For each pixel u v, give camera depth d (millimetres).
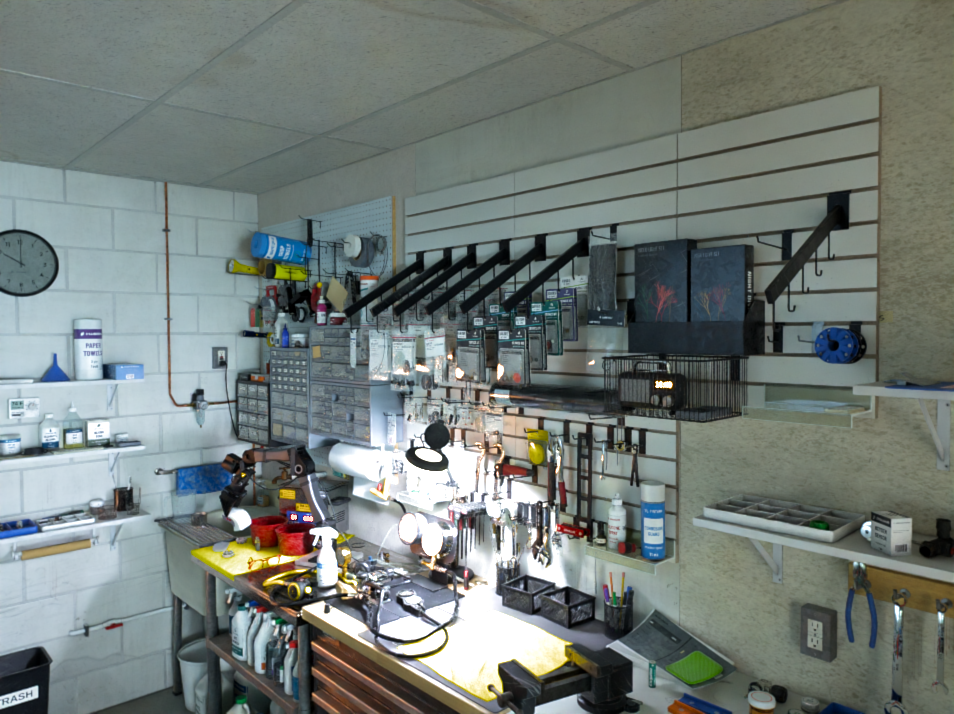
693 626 1991
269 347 3834
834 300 1671
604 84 2170
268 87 2217
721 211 1890
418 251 2854
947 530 1428
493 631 2142
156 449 3600
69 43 1872
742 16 1734
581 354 2240
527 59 2000
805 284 1720
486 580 2598
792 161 1735
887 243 1601
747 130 1818
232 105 2390
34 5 1654
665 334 1884
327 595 2513
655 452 2047
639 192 2064
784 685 1803
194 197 3704
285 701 2503
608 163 2143
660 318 1917
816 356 1717
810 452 1740
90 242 3378
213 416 3795
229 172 3377
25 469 3218
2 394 3152
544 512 2265
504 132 2495
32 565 3243
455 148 2691
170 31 1801
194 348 3719
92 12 1692
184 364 3686
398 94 2289
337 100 2345
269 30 1799
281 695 2545
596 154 2176
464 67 2058
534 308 2132
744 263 1738
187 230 3683
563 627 2173
